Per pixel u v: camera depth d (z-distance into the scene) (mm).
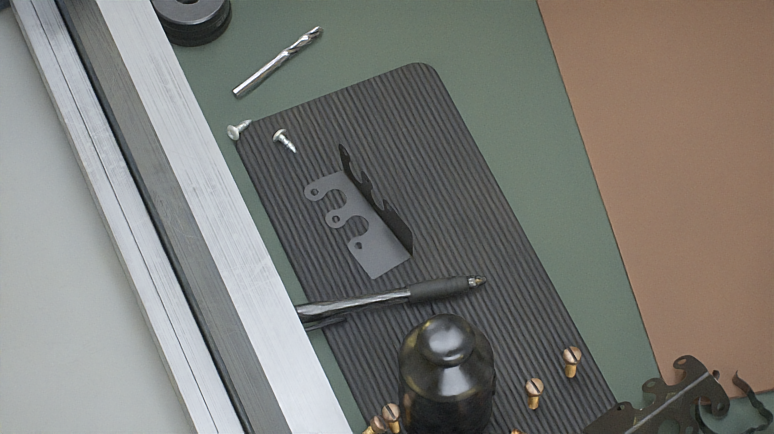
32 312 1236
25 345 1225
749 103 1262
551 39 1288
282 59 1281
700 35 1288
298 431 1095
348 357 1177
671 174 1237
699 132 1251
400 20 1302
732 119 1256
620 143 1248
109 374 1214
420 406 1110
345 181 1236
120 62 1223
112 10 1238
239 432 1159
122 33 1229
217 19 1281
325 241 1216
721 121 1255
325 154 1247
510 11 1304
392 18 1303
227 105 1271
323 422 1098
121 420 1199
